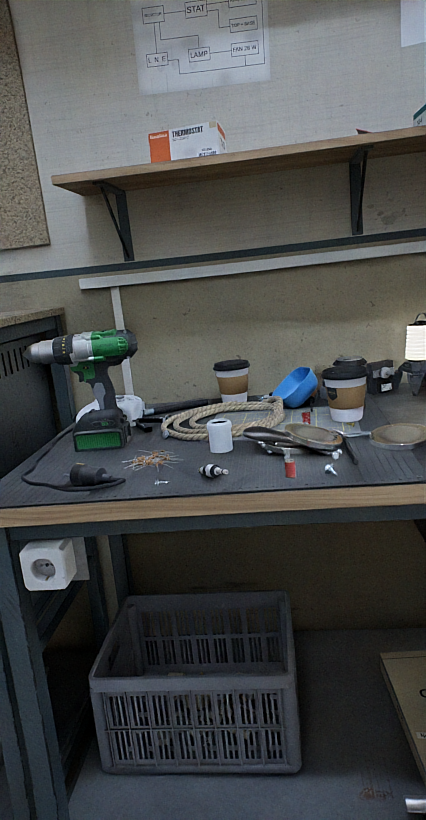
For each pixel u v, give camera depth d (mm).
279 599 1373
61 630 1715
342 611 1611
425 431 981
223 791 1127
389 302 1409
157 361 1500
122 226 1420
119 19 1327
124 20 1327
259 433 993
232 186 1384
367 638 1524
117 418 1122
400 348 1432
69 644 1723
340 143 1148
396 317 1416
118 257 1448
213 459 1008
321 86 1317
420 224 1363
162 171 1197
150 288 1458
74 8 1332
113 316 1484
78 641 1718
